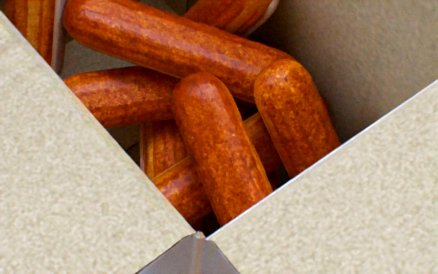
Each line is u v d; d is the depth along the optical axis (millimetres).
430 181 516
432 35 644
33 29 743
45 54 758
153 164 774
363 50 707
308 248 495
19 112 521
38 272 483
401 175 516
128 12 733
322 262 493
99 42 732
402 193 512
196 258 510
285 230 498
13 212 497
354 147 519
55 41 755
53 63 765
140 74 758
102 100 749
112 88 751
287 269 490
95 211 498
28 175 506
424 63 663
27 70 531
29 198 500
